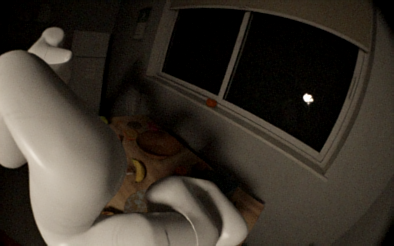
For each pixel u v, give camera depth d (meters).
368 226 0.291
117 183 0.095
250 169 0.946
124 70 1.929
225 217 0.256
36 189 0.063
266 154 0.863
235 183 0.709
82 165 0.073
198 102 1.122
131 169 0.698
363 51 0.405
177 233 0.151
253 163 0.927
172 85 1.426
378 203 0.305
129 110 1.812
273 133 0.913
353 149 0.492
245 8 0.802
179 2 1.178
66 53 0.255
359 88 0.481
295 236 0.727
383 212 0.228
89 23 1.798
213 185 0.331
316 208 0.643
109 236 0.114
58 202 0.064
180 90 1.318
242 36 0.937
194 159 0.958
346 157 0.523
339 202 0.537
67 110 0.087
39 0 0.900
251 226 0.579
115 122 1.053
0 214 0.399
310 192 0.677
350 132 0.502
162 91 1.424
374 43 0.300
